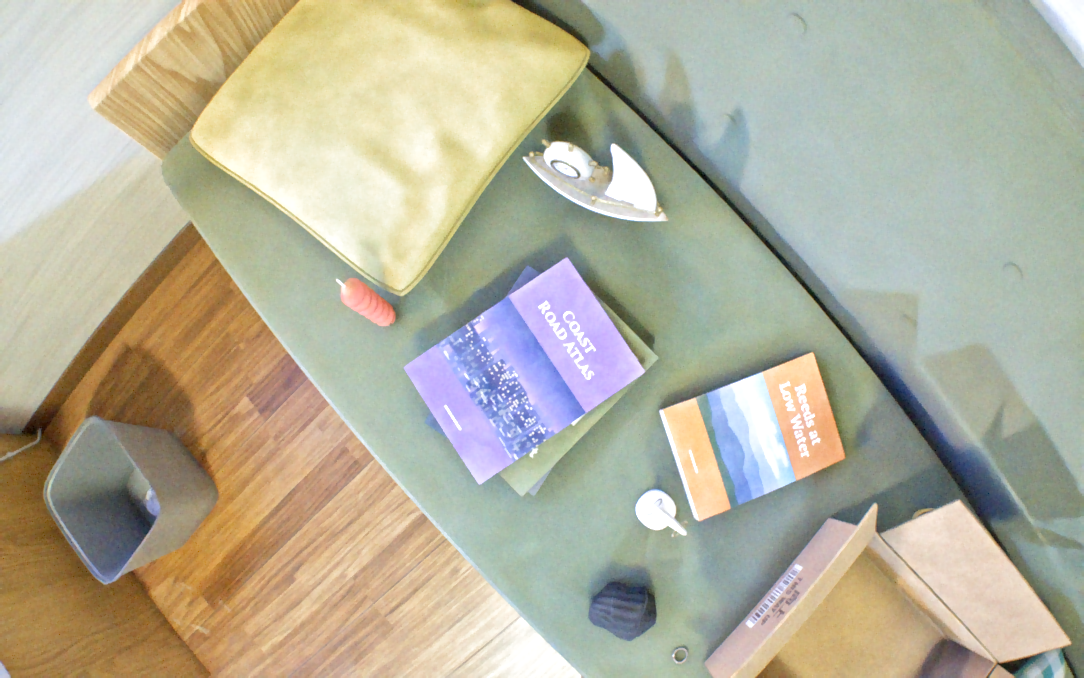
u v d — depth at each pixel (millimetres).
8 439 1040
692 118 811
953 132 502
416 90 705
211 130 740
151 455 1017
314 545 1178
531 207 811
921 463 776
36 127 667
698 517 746
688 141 852
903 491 772
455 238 808
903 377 808
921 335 726
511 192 814
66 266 936
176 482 1029
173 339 1220
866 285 758
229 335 1220
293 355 808
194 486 1088
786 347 793
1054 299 509
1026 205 478
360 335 796
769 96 675
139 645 1011
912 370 782
